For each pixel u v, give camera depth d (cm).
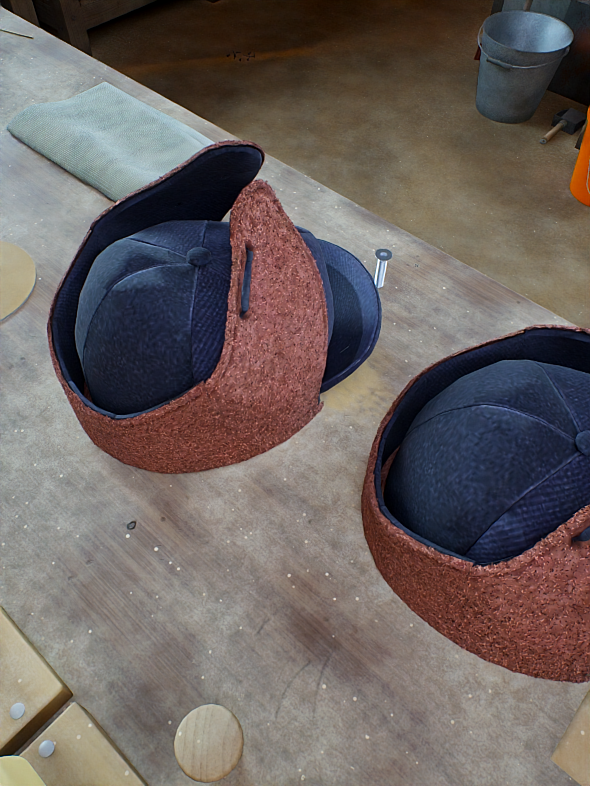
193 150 70.0
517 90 211.7
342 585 42.2
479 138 217.8
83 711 35.5
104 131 71.7
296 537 44.2
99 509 45.2
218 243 45.4
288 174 69.0
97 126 72.3
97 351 42.1
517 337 41.9
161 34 258.8
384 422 42.6
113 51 249.9
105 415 41.8
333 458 48.0
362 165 207.6
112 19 266.0
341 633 40.4
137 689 38.3
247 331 41.0
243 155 42.5
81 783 33.4
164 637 40.1
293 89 235.0
